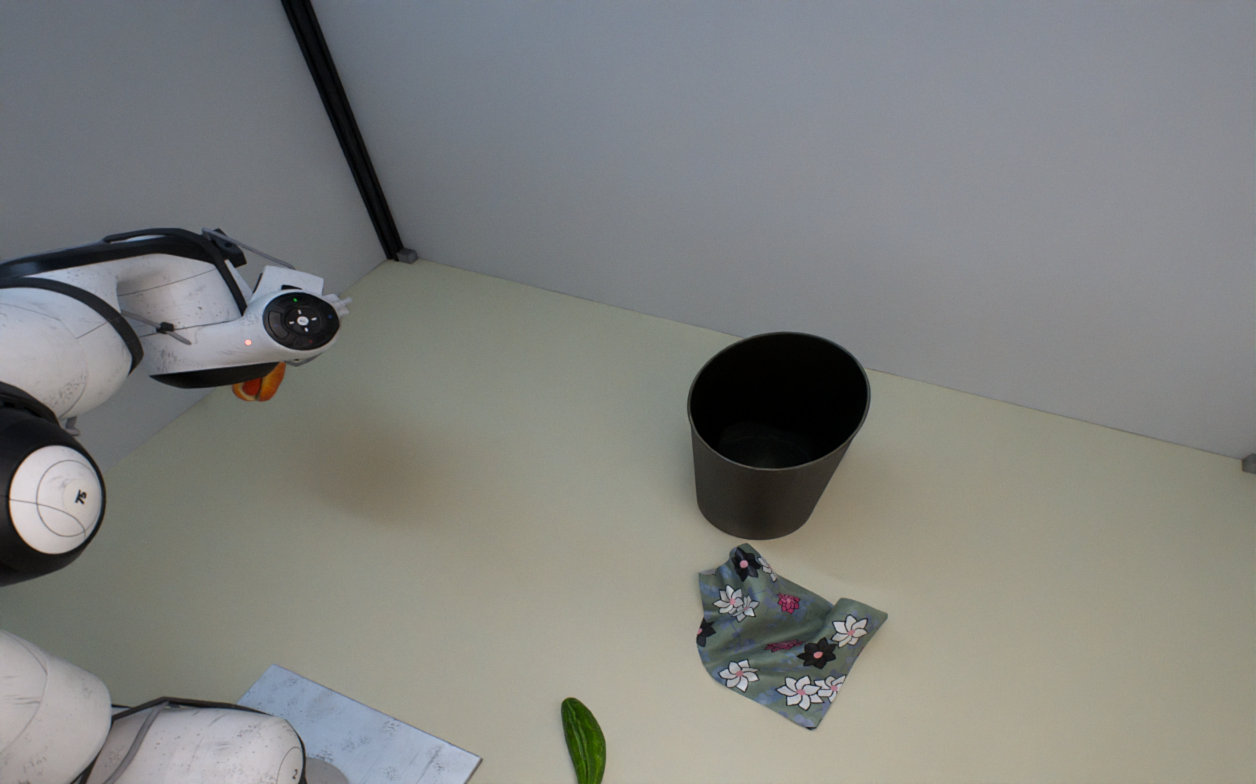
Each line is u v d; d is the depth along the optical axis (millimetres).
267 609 1029
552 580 1051
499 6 1046
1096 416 1220
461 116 1237
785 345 1009
